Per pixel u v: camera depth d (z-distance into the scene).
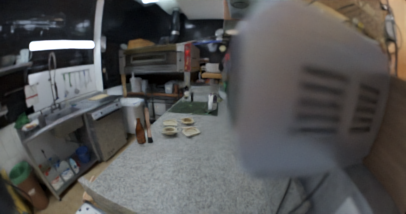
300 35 0.105
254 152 0.159
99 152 1.579
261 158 0.160
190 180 0.564
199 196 0.475
